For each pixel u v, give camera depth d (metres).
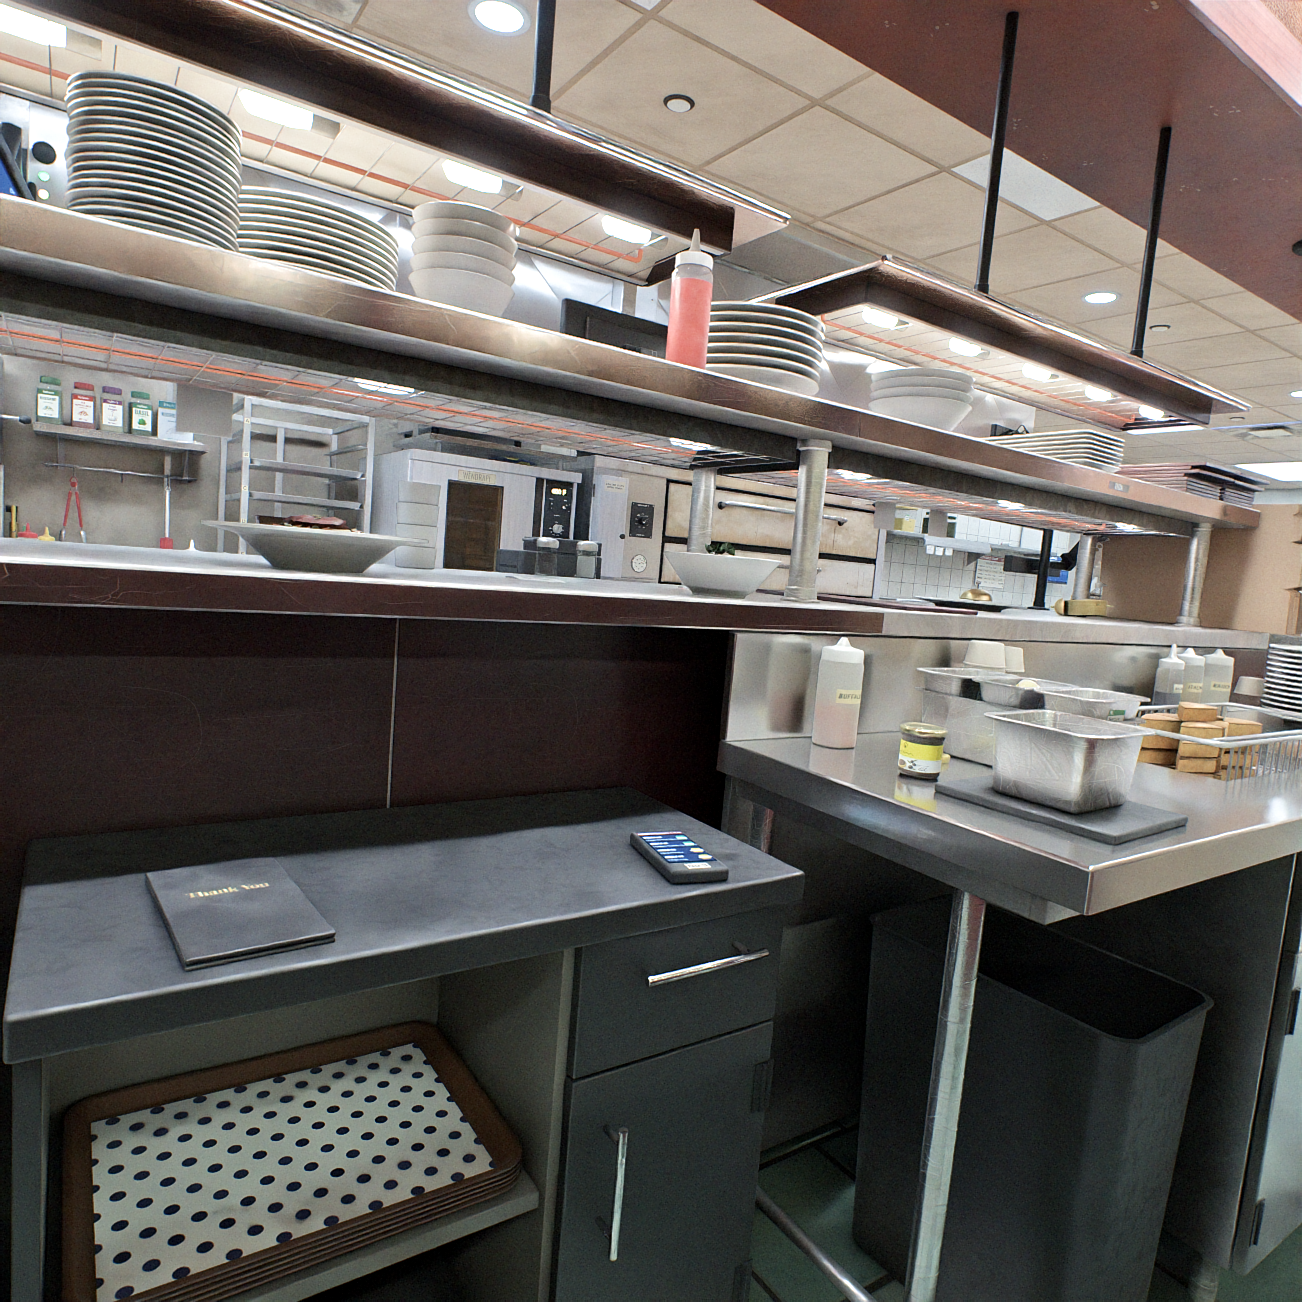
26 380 3.671
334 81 1.020
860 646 1.516
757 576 1.403
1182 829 1.063
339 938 0.829
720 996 1.104
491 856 1.088
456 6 2.287
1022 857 0.941
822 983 1.575
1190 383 2.096
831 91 2.542
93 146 0.868
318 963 0.781
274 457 4.257
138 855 0.992
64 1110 1.049
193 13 0.912
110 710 1.056
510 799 1.346
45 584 0.824
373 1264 0.914
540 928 0.909
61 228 0.819
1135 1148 1.213
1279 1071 1.301
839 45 1.945
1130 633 1.989
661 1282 1.111
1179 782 1.351
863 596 5.112
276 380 1.165
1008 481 1.835
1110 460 1.985
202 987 0.727
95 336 1.133
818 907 1.542
